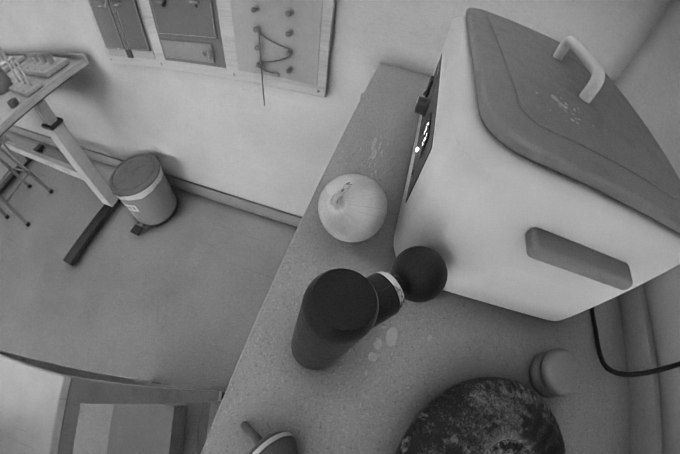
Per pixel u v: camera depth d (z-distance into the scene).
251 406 0.233
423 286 0.216
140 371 0.921
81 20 0.665
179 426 0.650
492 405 0.213
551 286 0.239
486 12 0.342
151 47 0.705
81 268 1.094
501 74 0.206
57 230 1.173
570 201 0.162
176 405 0.660
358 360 0.268
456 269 0.263
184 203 1.366
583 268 0.172
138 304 1.061
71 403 0.251
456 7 0.474
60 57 0.733
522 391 0.227
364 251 0.336
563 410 0.250
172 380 0.928
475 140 0.177
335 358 0.201
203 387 0.936
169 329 1.031
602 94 0.240
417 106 0.365
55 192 1.294
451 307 0.309
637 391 0.247
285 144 0.950
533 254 0.178
